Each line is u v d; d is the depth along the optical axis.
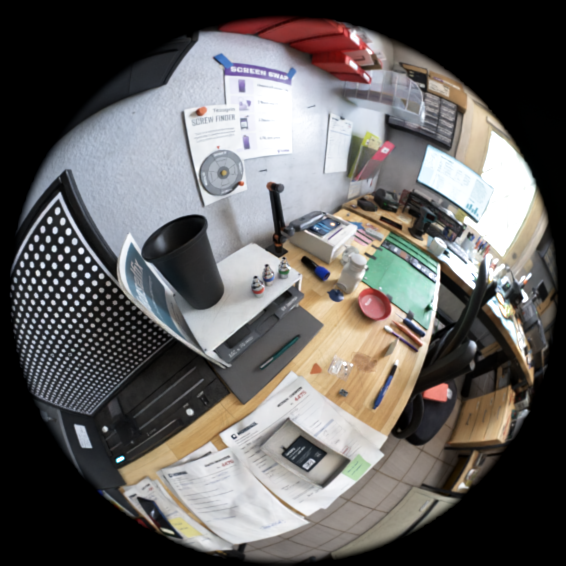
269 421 0.245
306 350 0.342
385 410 0.242
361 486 0.426
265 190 0.438
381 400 0.251
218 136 0.230
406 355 0.315
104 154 0.084
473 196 0.381
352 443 0.205
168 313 0.244
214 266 0.227
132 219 0.215
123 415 0.172
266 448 0.208
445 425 0.545
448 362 0.193
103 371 0.166
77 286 0.095
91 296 0.121
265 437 0.224
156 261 0.143
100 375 0.159
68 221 0.054
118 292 0.162
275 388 0.290
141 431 0.174
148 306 0.158
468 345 0.160
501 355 0.379
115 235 0.199
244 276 0.305
